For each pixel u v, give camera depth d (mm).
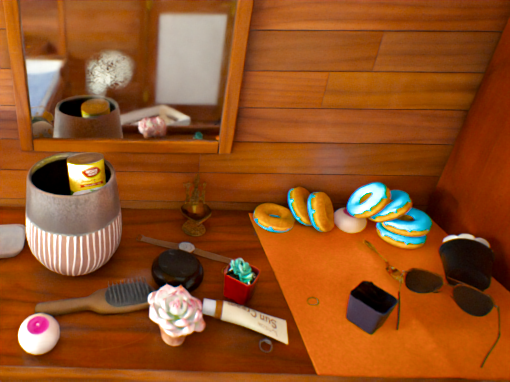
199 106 945
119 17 858
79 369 656
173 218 1052
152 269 850
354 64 900
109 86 929
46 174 896
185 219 1049
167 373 649
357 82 919
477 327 756
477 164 912
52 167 899
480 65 892
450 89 919
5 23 882
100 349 721
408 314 780
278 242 965
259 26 869
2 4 864
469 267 800
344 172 1026
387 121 959
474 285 813
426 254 928
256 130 980
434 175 1022
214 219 1049
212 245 961
